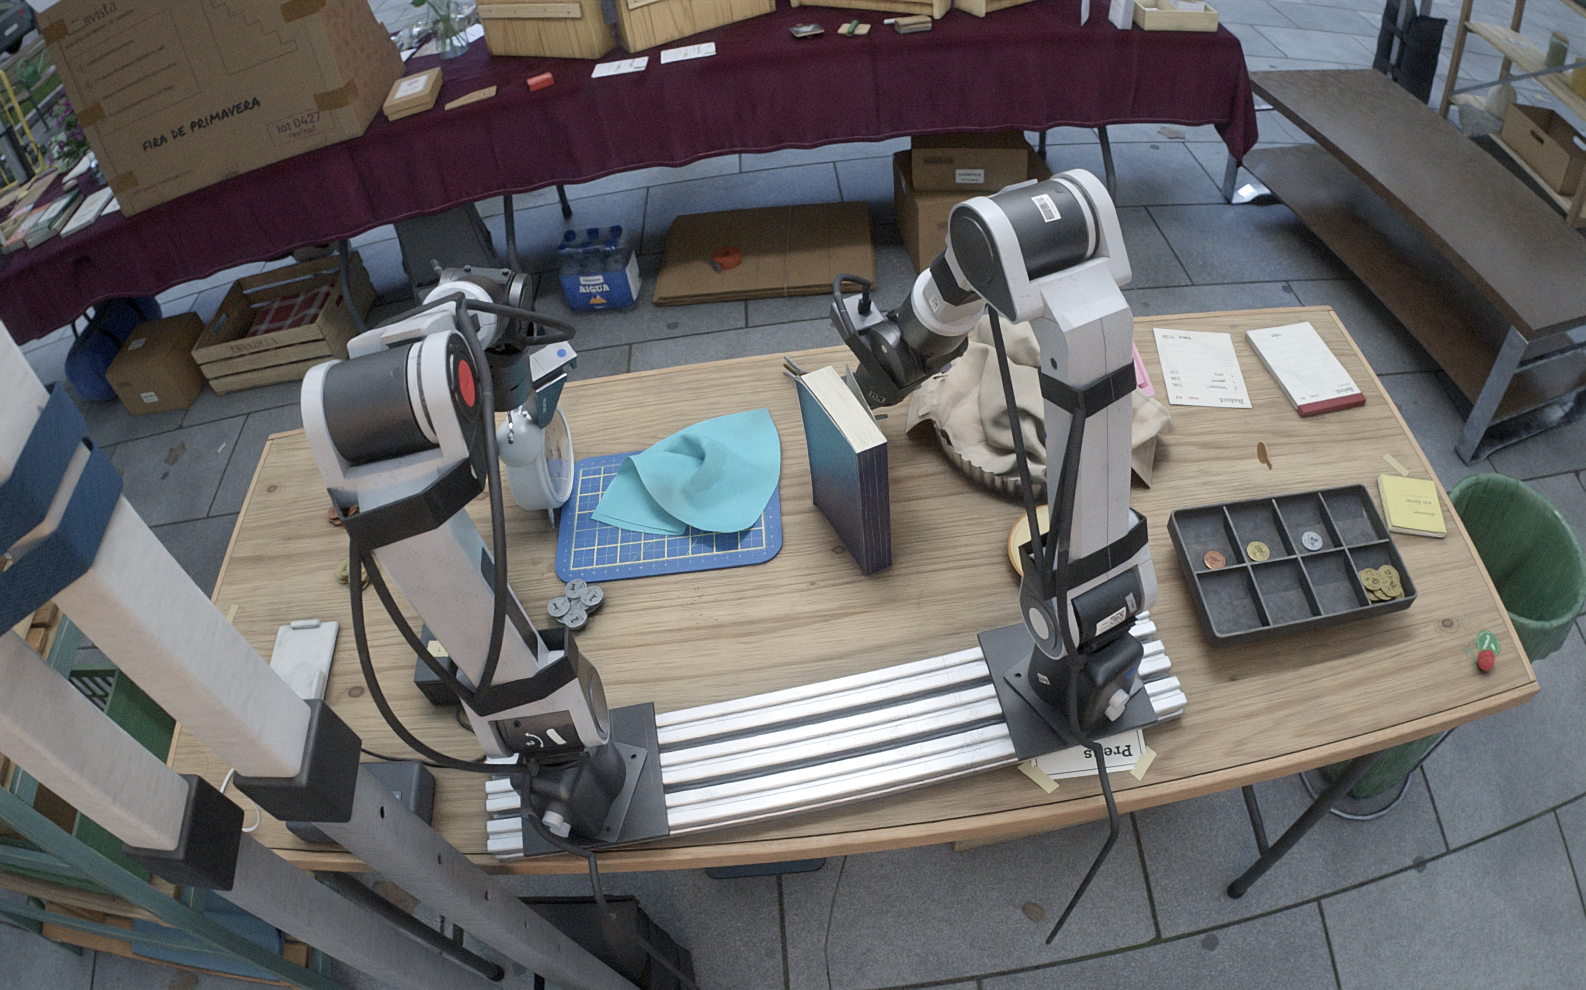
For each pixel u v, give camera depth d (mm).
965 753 758
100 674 1020
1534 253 1664
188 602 368
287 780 439
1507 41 2479
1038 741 751
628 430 1086
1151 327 1120
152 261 1902
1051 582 635
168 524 2135
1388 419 985
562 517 1005
